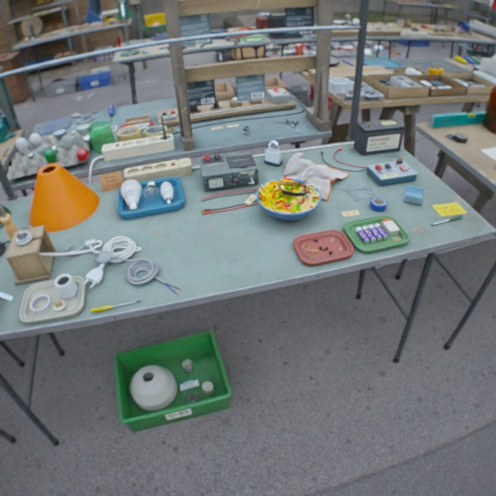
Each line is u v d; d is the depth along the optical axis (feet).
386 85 4.682
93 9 17.414
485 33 11.063
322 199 3.380
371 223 3.069
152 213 3.294
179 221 3.226
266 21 9.651
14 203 3.622
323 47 3.917
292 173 3.690
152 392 4.198
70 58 3.025
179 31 3.490
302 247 2.891
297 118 4.812
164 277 2.722
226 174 3.462
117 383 4.276
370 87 4.571
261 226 3.122
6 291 2.661
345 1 24.217
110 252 2.797
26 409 3.387
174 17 3.390
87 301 2.568
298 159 3.614
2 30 17.241
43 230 2.788
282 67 4.101
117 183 3.677
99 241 3.026
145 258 2.778
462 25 11.011
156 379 4.272
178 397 4.522
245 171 3.479
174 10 3.346
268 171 3.795
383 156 3.962
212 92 4.229
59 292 2.547
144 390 4.202
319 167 3.614
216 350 4.605
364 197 3.360
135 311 2.508
